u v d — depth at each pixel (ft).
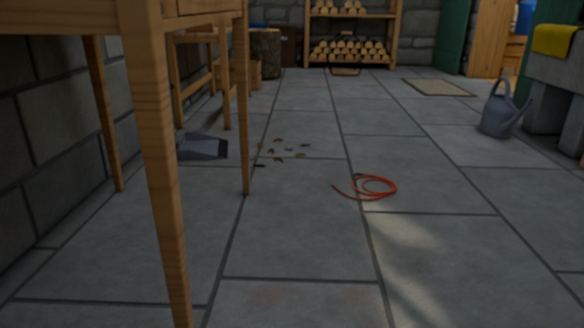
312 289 2.961
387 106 8.298
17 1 1.405
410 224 3.860
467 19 11.296
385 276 3.116
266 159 5.390
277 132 6.515
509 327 2.636
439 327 2.629
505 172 5.107
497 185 4.732
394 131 6.675
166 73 1.575
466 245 3.536
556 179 4.925
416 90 9.884
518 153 5.778
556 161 5.503
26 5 1.410
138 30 1.412
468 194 4.494
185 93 6.784
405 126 6.960
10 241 3.087
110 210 4.016
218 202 4.216
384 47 13.657
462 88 10.148
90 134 4.234
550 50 5.811
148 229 3.696
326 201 4.279
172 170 1.697
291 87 9.980
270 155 5.533
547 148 6.005
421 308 2.792
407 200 4.332
